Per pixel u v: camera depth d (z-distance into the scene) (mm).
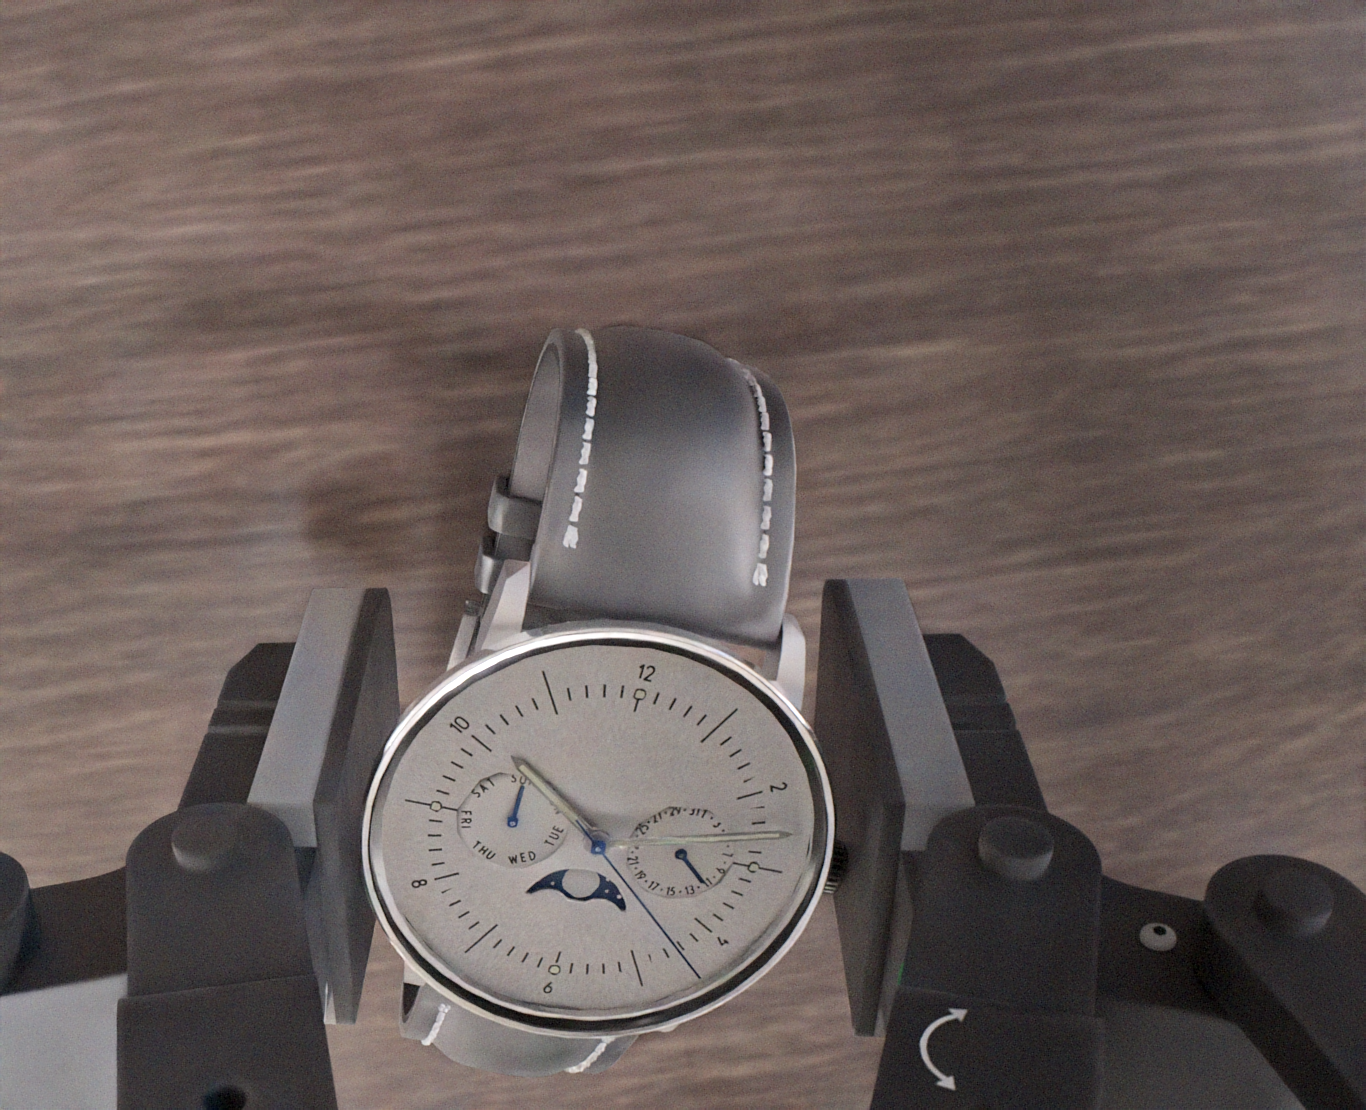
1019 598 158
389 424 167
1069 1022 79
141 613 182
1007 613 159
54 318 170
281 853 114
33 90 159
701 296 153
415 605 175
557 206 153
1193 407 145
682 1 141
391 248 158
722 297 153
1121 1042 92
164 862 116
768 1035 189
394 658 154
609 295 155
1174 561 152
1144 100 134
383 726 146
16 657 188
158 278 165
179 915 110
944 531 157
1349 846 160
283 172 158
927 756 110
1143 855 167
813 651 166
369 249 159
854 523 159
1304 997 81
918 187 143
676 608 119
